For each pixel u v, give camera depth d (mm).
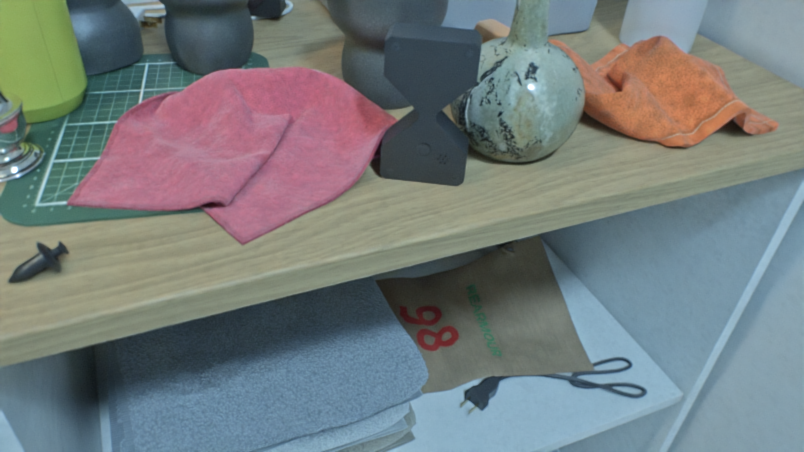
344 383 625
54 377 544
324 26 650
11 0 417
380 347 659
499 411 753
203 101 472
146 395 587
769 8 616
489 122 431
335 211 412
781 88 584
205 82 473
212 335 651
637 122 485
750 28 639
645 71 513
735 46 659
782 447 711
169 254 373
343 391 620
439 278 913
